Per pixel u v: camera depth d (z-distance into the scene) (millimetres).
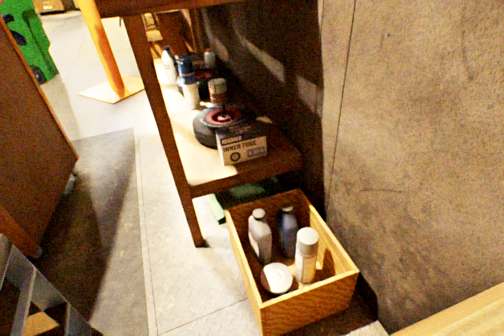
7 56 1069
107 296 947
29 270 662
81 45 3822
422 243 580
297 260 871
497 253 437
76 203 1322
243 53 1341
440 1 415
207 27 1917
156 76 683
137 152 1635
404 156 563
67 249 1113
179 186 891
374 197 689
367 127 644
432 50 448
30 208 1029
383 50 540
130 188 1384
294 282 937
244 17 1199
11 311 926
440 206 513
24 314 579
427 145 504
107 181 1439
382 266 736
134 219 1218
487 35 370
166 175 1448
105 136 1807
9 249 598
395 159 588
